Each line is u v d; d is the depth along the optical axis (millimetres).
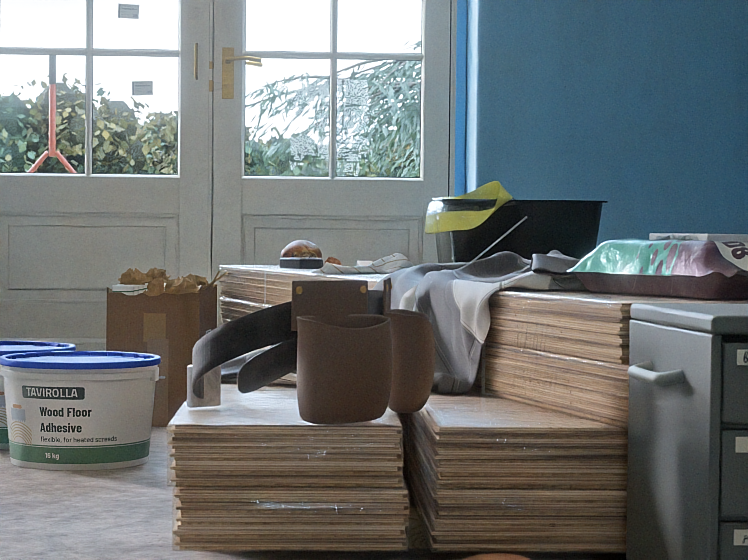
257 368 2329
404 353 2184
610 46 5627
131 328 3809
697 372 1777
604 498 2075
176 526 2088
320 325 2039
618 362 2097
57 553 2301
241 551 2330
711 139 5650
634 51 5631
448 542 2080
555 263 2486
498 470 2077
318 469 2074
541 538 2083
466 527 2080
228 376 2635
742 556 1743
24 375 3100
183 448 2074
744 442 1739
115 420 3119
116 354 3355
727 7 5639
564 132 5630
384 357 2088
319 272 3344
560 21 5618
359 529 2078
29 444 3118
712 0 5636
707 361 1745
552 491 2079
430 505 2178
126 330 3809
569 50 5622
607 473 2089
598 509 2076
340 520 2071
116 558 2270
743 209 5662
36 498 2771
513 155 5626
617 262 2339
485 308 2462
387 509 2070
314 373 2037
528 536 2082
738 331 1736
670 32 5634
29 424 3112
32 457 3117
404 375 2185
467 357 2509
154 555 2294
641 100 5637
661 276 2250
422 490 2305
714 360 1733
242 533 2067
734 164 5656
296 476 2080
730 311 1827
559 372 2240
